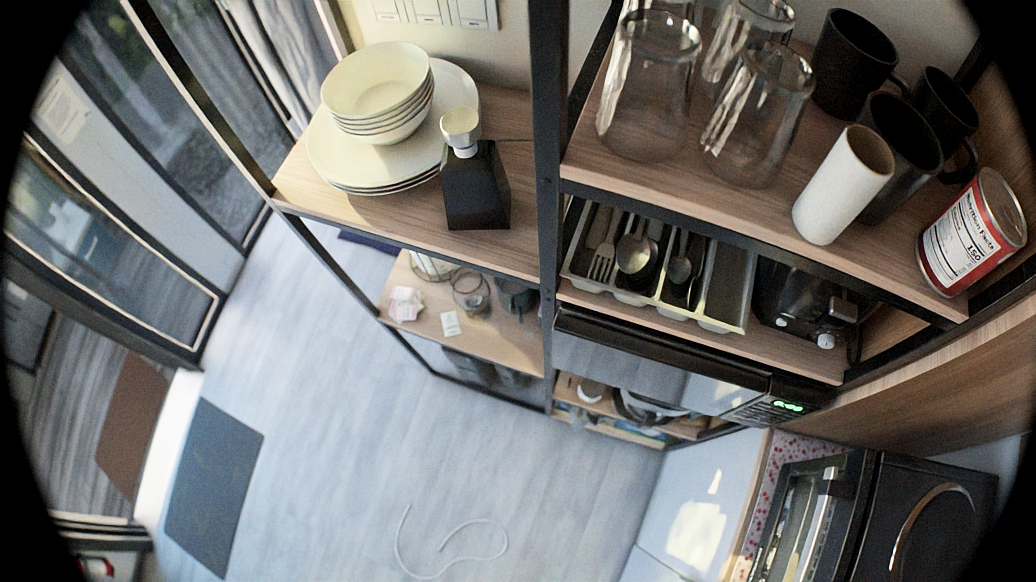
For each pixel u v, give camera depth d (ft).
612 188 1.210
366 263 6.486
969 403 1.269
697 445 4.078
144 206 4.297
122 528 4.348
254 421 5.653
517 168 2.124
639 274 1.842
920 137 0.898
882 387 1.510
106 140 3.380
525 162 2.135
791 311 1.654
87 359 6.081
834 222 0.969
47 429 5.486
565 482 5.272
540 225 1.516
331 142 2.124
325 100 1.829
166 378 5.917
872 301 1.403
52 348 6.203
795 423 2.312
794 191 1.143
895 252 1.060
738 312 1.828
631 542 4.938
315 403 5.741
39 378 5.932
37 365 5.897
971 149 0.892
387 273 6.409
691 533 3.206
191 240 5.312
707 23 1.437
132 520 4.820
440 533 5.079
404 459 5.444
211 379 5.899
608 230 2.090
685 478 4.034
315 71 4.654
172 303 6.425
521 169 2.121
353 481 5.341
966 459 1.693
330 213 2.088
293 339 6.096
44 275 2.946
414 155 2.067
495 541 5.026
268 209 6.854
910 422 1.695
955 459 1.805
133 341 4.551
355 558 4.947
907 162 0.804
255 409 5.719
